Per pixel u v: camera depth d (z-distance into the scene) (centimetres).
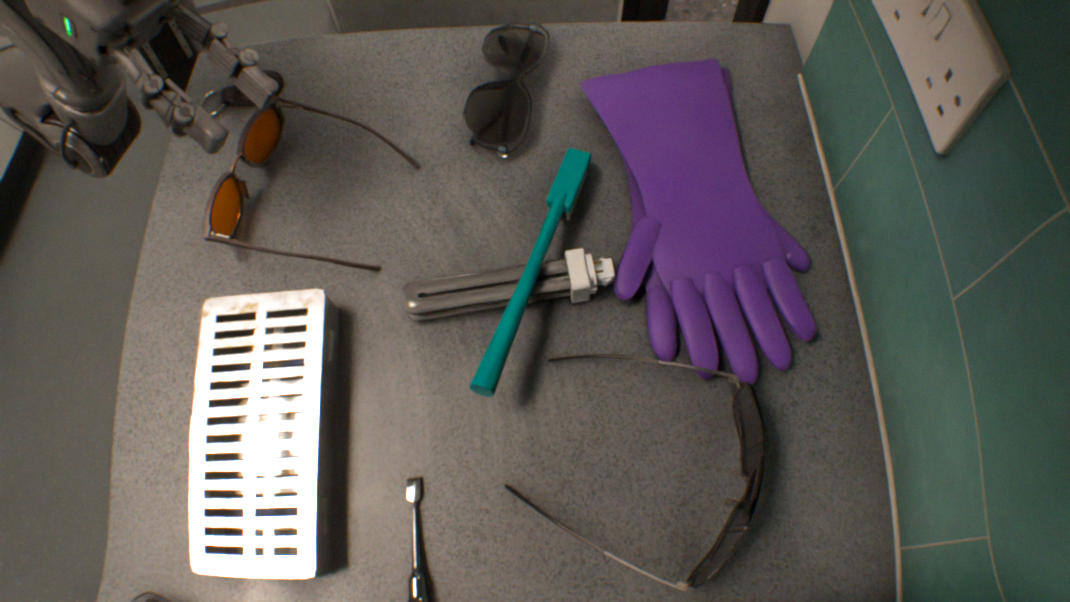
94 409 137.5
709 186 50.4
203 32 40.1
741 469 42.1
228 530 42.3
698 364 45.1
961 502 33.7
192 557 38.3
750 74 57.5
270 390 42.8
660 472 43.9
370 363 47.0
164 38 91.7
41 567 123.1
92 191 161.9
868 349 46.9
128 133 60.3
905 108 39.8
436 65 58.0
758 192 52.6
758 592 40.8
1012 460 28.8
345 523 42.7
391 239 51.1
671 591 40.9
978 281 32.9
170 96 37.2
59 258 153.7
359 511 43.0
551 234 47.2
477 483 43.7
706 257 47.8
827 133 52.7
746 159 53.9
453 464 44.2
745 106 56.1
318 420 42.0
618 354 47.2
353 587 41.0
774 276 47.3
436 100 56.5
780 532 42.3
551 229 47.3
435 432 45.0
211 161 54.2
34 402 137.7
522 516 42.8
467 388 46.3
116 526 41.9
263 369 43.4
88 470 131.5
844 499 43.0
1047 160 25.8
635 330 48.0
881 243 44.7
